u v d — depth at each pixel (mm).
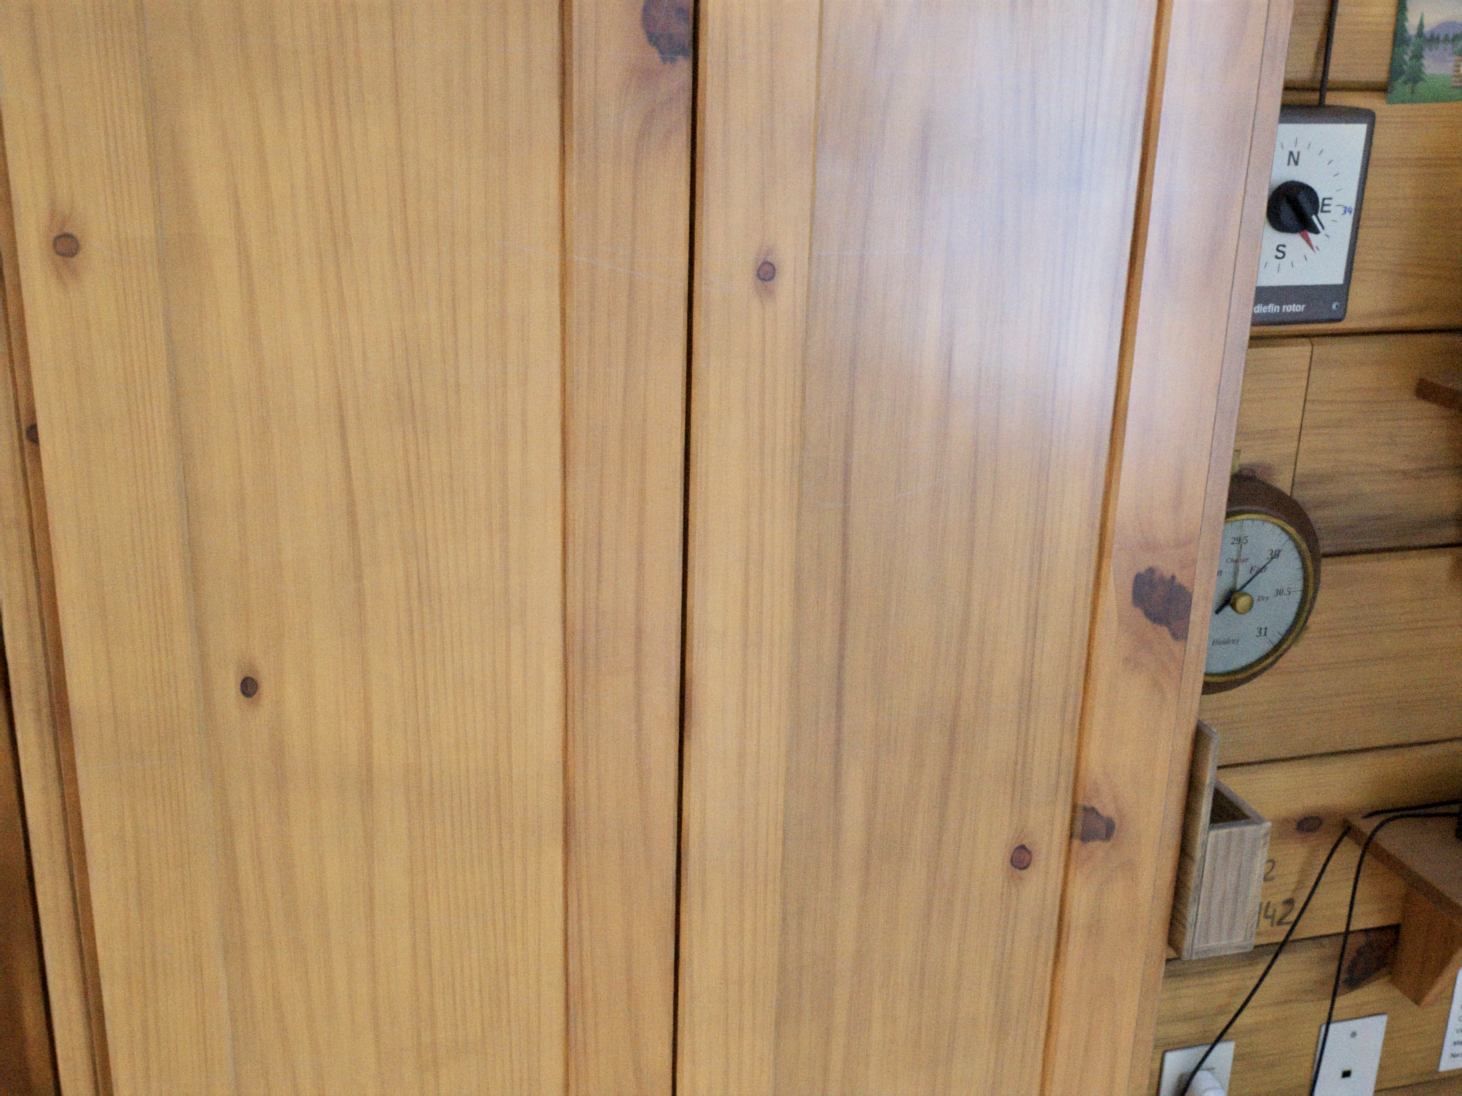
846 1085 942
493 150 717
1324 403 1238
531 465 768
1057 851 929
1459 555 1322
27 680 749
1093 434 847
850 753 869
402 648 780
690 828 849
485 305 738
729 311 763
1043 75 776
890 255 784
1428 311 1238
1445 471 1291
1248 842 965
